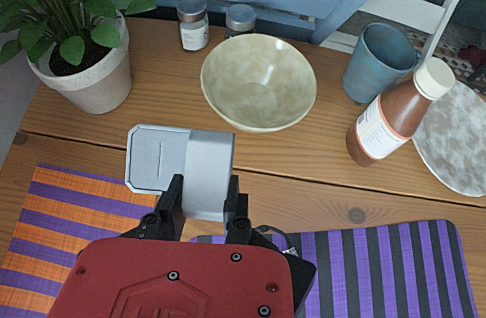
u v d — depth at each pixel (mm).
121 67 301
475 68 1530
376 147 309
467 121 406
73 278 106
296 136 366
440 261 324
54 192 305
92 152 330
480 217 354
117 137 340
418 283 311
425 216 346
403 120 259
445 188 365
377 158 325
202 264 114
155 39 401
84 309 93
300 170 350
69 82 255
